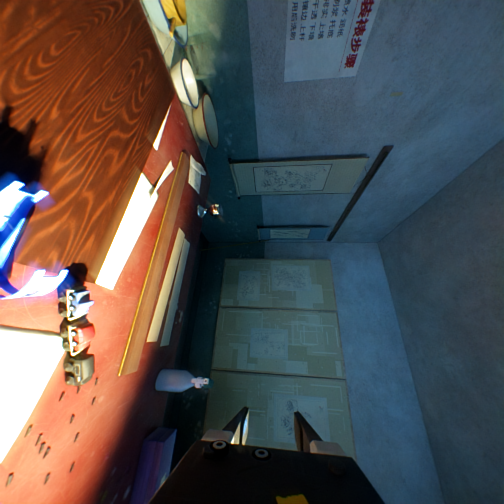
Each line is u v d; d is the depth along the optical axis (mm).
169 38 779
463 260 1533
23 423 297
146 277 579
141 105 550
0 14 265
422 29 843
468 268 1493
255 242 2843
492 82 1004
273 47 919
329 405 1982
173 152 735
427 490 1707
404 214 2117
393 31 853
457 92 1052
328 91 1076
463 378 1522
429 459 1788
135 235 536
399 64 955
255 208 2140
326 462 68
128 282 512
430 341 1841
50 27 325
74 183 367
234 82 1056
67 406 362
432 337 1819
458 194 1580
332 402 1990
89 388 406
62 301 341
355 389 2064
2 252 260
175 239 758
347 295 2494
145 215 578
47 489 331
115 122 460
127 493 518
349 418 1923
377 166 1516
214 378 2179
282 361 2190
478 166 1429
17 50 283
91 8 397
